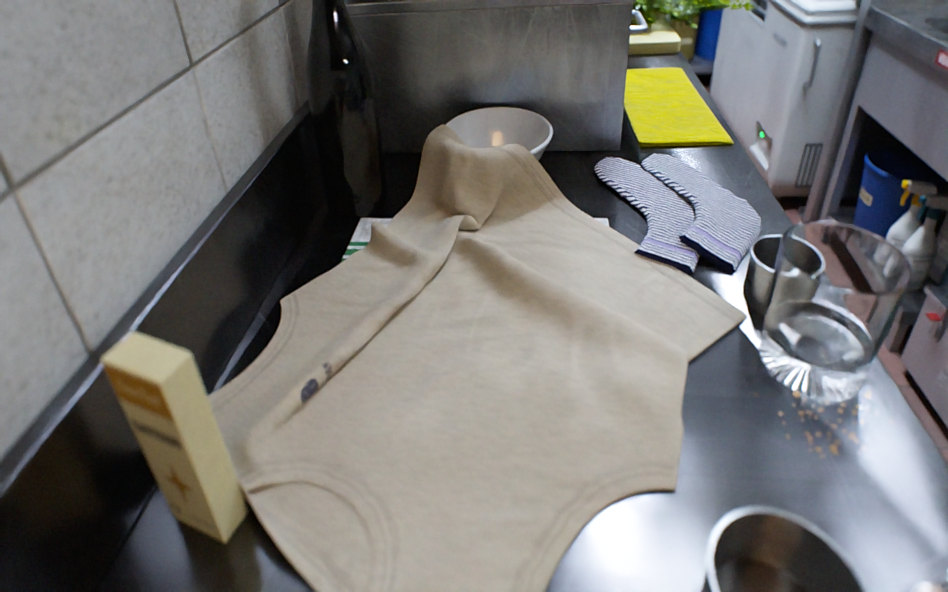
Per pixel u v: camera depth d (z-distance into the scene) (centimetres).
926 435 40.6
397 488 40.0
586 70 74.4
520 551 35.9
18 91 32.2
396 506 38.9
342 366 49.5
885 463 39.1
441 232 62.7
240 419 45.6
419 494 39.5
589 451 41.1
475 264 58.9
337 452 42.6
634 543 36.0
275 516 38.7
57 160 35.3
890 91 176.7
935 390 156.7
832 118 208.0
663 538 36.1
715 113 86.9
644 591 33.7
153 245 43.9
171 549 37.9
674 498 38.2
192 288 45.9
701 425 42.6
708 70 355.7
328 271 61.5
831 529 35.8
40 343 33.9
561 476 39.7
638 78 99.6
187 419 33.1
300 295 58.1
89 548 35.5
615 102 75.9
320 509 39.2
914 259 172.9
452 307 54.6
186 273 45.1
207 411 34.5
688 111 87.1
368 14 74.5
